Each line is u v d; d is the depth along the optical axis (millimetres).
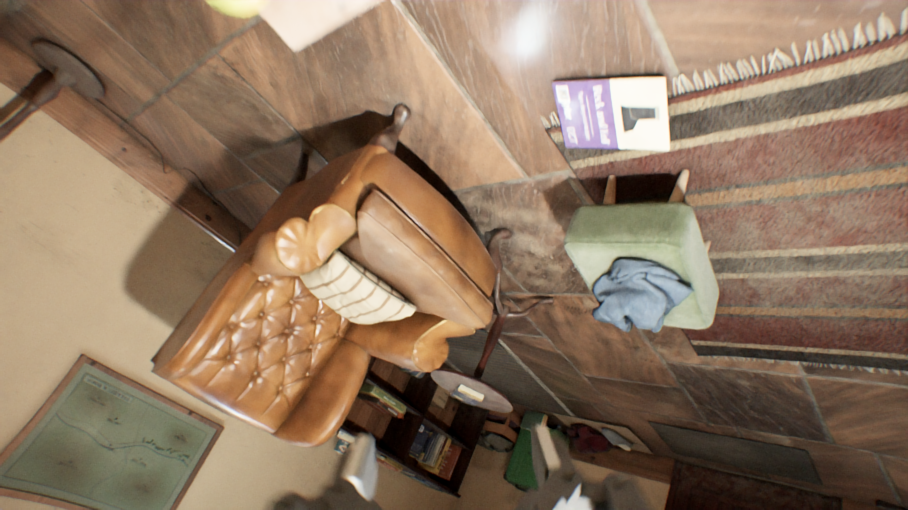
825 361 1986
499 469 4586
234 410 2004
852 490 2935
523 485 4098
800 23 1054
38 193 2604
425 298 1809
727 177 1443
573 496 196
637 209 1422
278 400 2070
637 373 2794
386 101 1777
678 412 3018
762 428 2737
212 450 3187
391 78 1674
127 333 2876
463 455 4315
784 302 1790
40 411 2572
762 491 3336
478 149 1788
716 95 1254
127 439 2850
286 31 572
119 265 2854
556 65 1381
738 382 2423
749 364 2252
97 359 2771
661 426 3290
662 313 1440
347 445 3627
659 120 1340
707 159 1424
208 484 3164
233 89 2097
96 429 2747
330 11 522
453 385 2296
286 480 3524
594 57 1315
